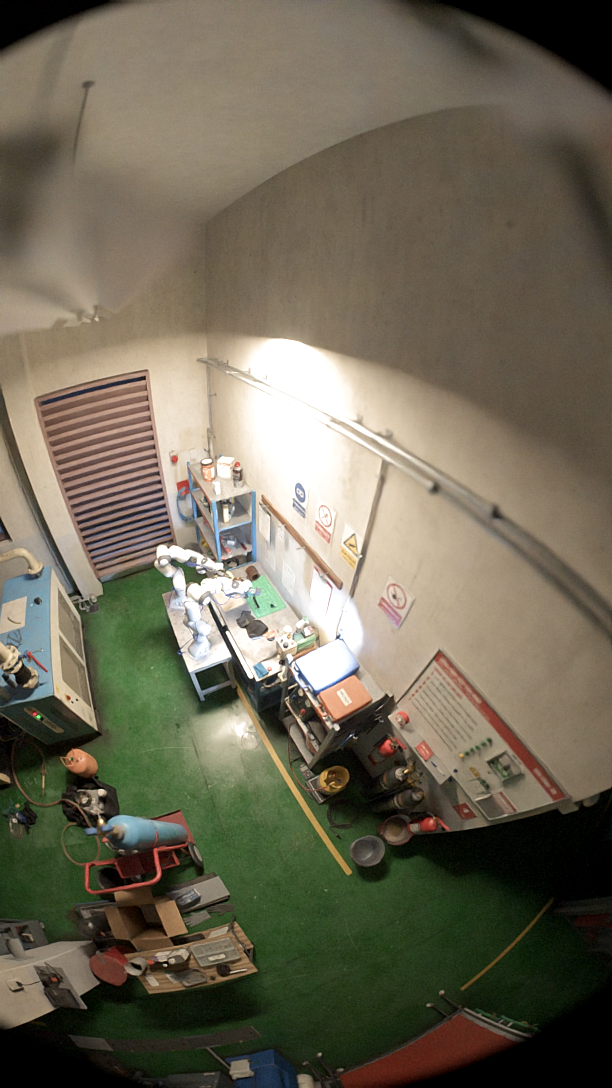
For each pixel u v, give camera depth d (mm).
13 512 2927
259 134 673
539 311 559
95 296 621
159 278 2351
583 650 699
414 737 1597
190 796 2215
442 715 1402
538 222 388
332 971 872
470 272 685
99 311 1356
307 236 1228
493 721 1086
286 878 1660
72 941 775
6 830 1469
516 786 946
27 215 62
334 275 1214
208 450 3673
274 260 1547
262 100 405
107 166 740
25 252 76
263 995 666
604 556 609
